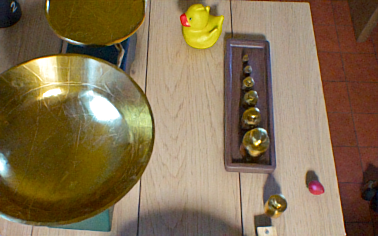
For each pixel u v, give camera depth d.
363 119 1.674
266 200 0.671
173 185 0.678
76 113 0.572
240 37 0.810
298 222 0.657
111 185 0.514
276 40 0.809
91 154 0.551
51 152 0.550
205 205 0.665
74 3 0.653
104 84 0.553
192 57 0.787
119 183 0.503
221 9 0.838
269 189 0.679
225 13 0.834
